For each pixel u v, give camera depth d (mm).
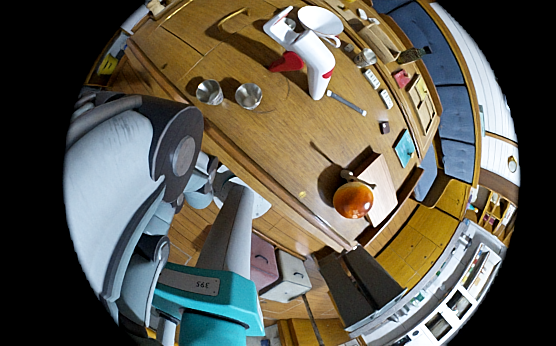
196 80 200
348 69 256
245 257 367
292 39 126
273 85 240
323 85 201
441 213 1166
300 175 304
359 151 319
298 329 1662
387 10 238
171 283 137
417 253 1162
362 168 313
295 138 280
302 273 1088
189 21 127
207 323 120
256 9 162
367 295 803
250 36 193
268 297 898
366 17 193
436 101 325
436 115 367
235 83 223
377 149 330
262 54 214
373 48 236
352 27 215
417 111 316
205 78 204
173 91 166
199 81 203
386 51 215
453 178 756
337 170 320
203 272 190
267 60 221
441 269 878
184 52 166
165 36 121
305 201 325
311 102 265
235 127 249
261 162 279
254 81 230
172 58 161
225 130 246
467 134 401
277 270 914
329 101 271
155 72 136
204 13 129
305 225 374
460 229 766
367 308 610
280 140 275
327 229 316
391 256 1446
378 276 805
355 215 284
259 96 215
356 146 314
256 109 248
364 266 960
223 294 159
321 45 123
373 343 727
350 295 777
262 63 221
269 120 259
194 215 981
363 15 190
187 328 92
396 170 368
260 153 274
